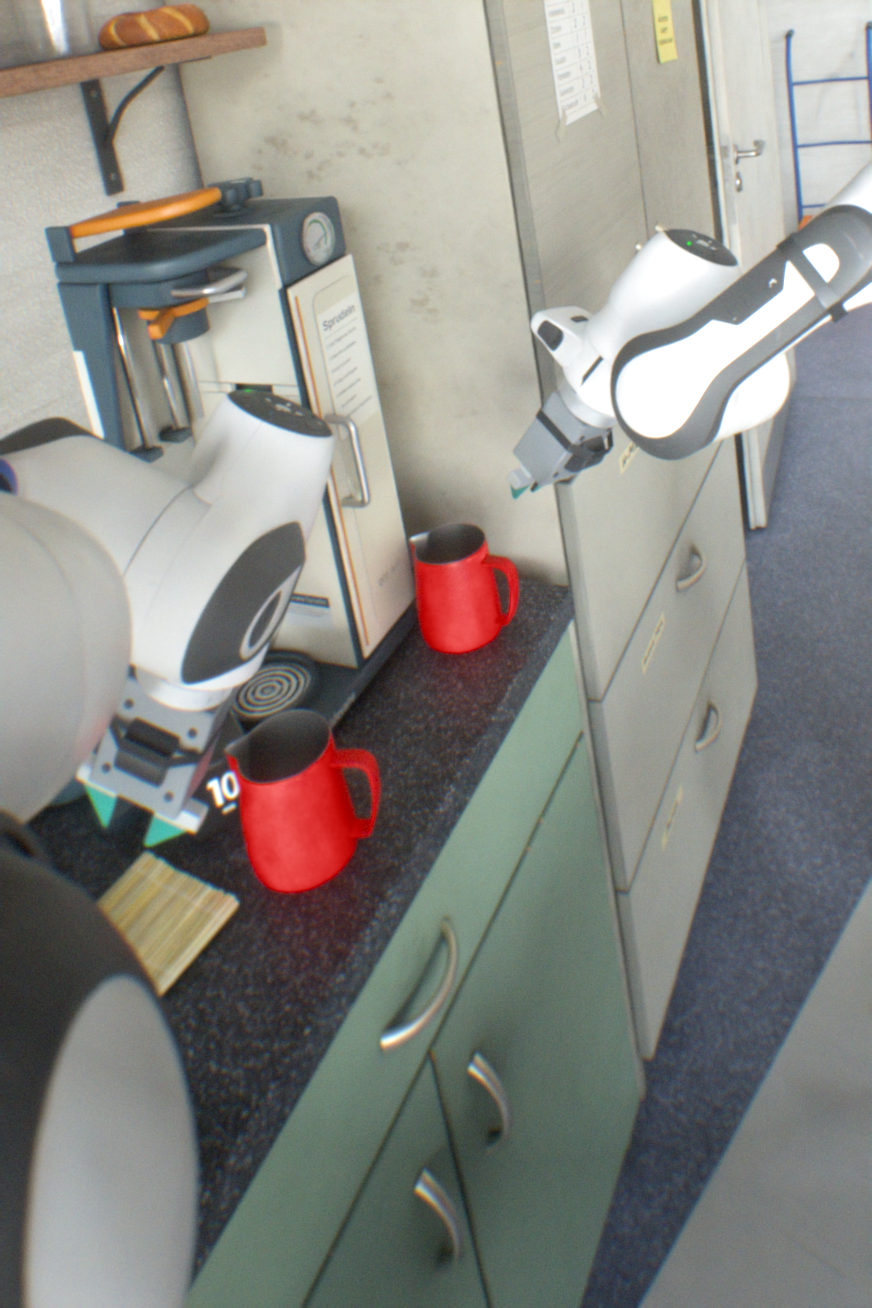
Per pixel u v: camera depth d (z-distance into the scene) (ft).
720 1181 2.235
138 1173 0.521
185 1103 0.601
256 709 3.181
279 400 2.092
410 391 4.020
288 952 2.431
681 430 2.510
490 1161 3.068
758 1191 2.204
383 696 3.306
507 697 3.229
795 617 7.922
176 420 3.167
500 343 3.793
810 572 8.458
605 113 4.359
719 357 2.469
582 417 3.078
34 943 0.570
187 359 2.985
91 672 0.998
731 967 5.221
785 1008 4.968
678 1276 2.070
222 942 2.481
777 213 11.383
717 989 5.116
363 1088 2.464
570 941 3.713
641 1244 4.079
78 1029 0.545
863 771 6.352
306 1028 2.236
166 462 3.210
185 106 4.135
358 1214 2.420
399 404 4.059
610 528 4.249
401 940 2.653
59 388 3.515
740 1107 4.549
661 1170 4.342
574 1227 3.662
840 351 12.804
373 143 3.772
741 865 5.818
